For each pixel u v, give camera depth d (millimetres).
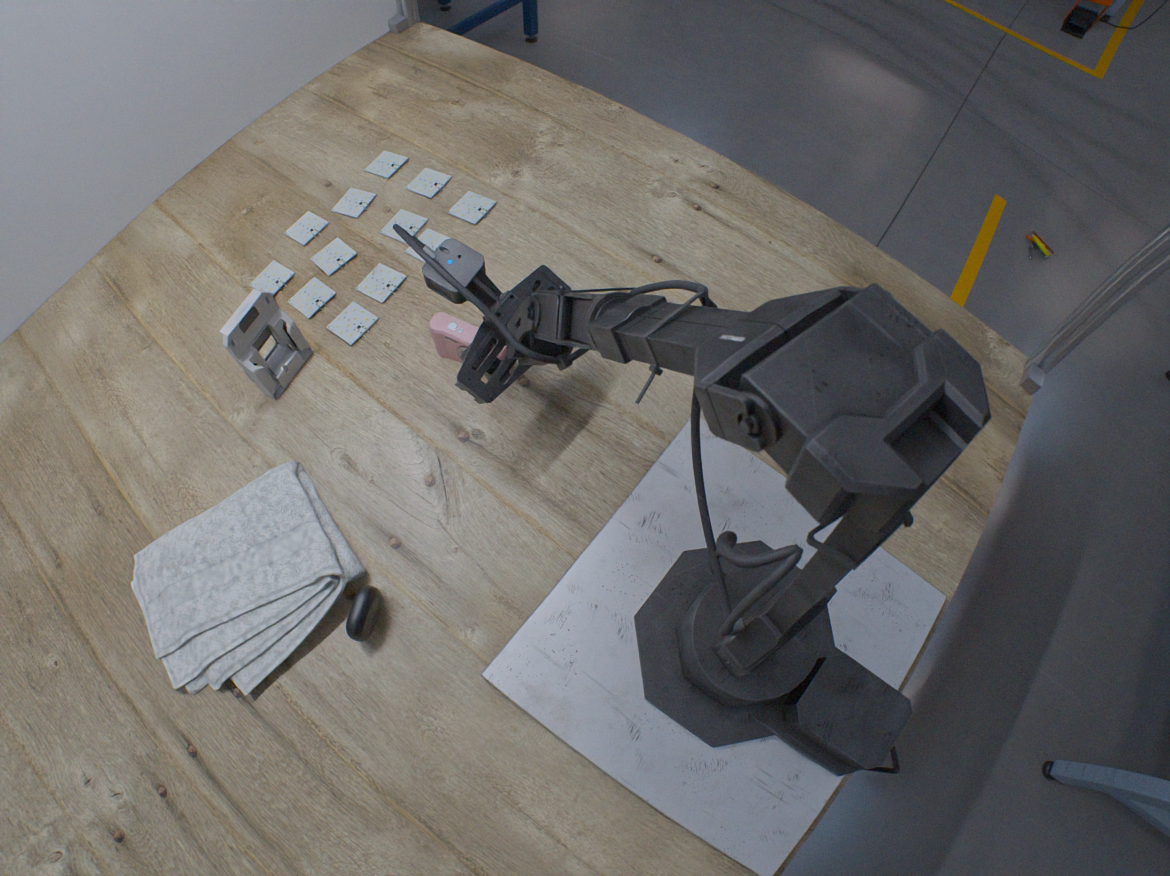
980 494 699
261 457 714
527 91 989
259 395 748
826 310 300
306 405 743
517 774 577
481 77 1008
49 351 780
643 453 721
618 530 669
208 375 760
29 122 661
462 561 668
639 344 383
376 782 568
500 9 1926
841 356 254
